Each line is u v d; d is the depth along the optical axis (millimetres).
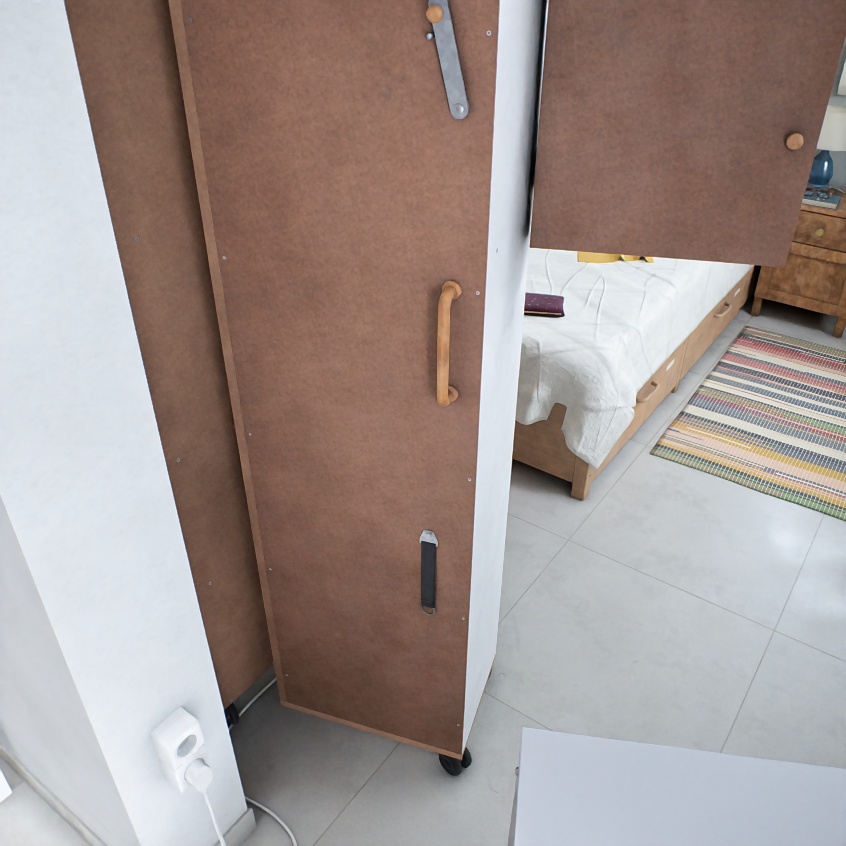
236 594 1589
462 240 981
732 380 3061
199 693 1264
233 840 1495
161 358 1227
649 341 2503
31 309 807
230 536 1512
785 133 1027
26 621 1031
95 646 1039
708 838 689
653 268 2746
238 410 1263
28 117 738
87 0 942
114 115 1024
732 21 967
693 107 1031
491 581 1532
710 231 1117
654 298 2533
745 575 2163
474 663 1517
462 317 1040
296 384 1195
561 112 1065
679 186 1090
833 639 1970
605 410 2241
